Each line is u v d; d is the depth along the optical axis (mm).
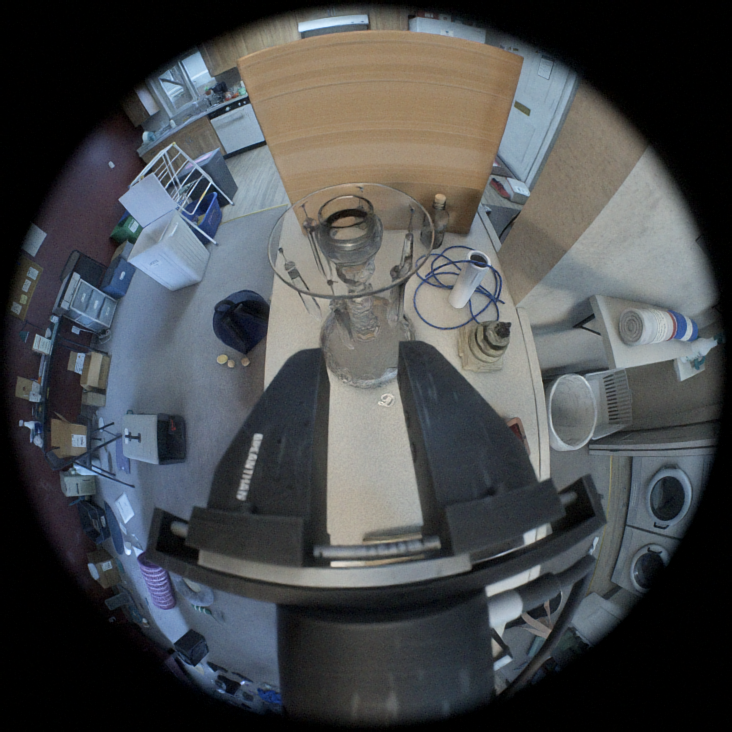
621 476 910
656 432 581
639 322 188
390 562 240
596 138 69
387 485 279
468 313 327
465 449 65
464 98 129
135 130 1067
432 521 58
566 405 928
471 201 290
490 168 222
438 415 75
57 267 843
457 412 75
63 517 633
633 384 832
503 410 289
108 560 857
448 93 127
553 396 1015
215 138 1745
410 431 91
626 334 221
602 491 918
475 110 141
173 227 1109
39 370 727
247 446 69
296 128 181
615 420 928
